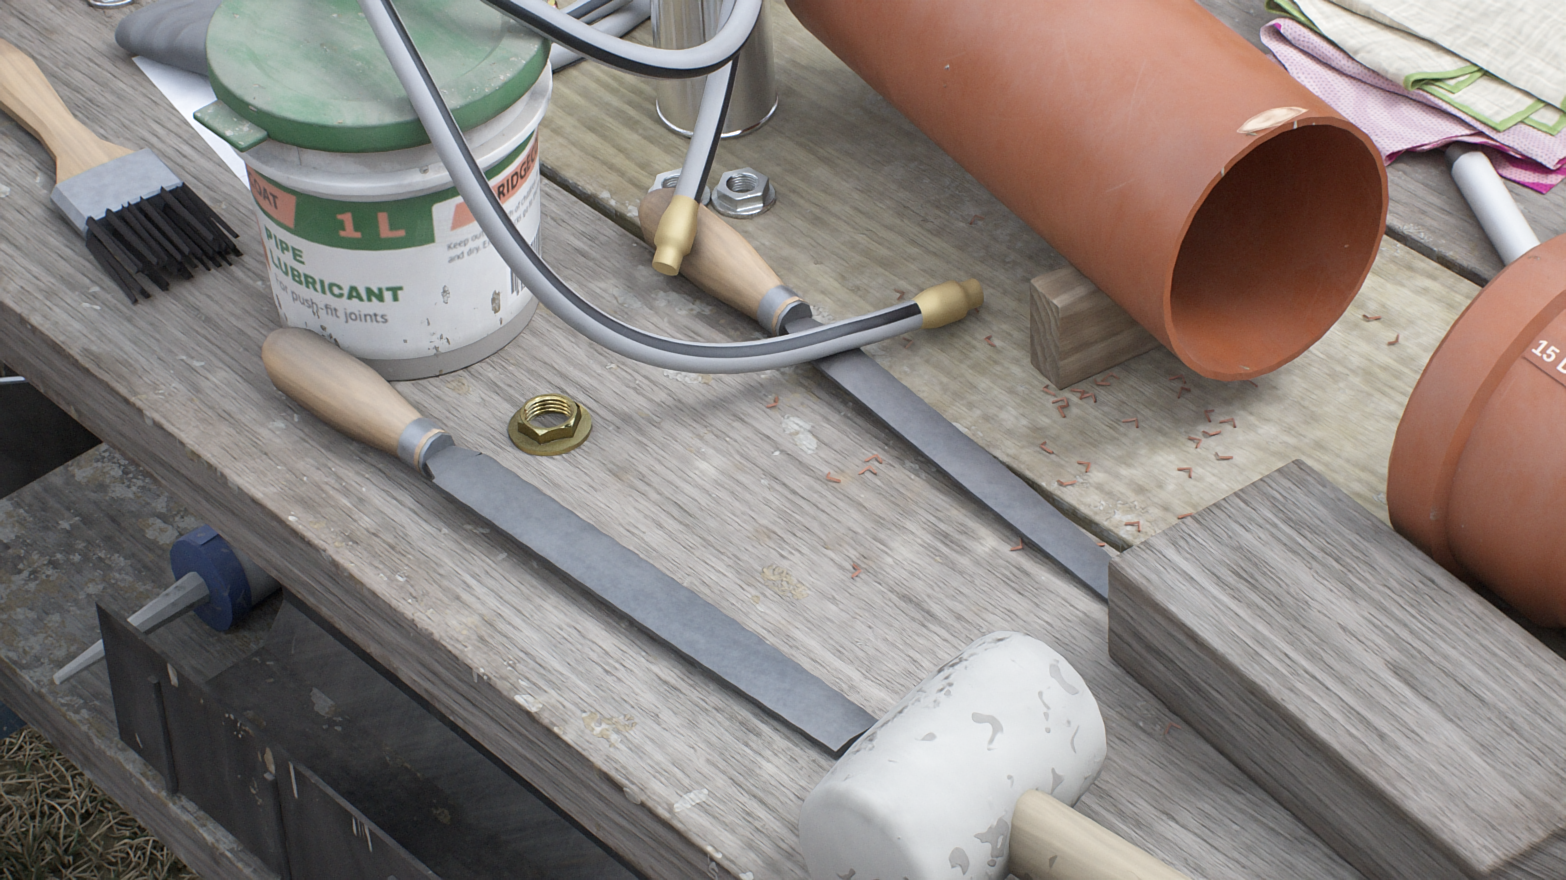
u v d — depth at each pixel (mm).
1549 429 1409
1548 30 1766
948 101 1626
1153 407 1601
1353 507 1474
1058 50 1578
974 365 1628
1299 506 1476
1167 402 1603
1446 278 1658
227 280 1699
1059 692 1381
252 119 1568
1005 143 1595
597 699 1481
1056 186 1569
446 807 2045
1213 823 1414
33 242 1728
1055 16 1587
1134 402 1604
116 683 2073
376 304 1612
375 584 1538
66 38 1854
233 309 1683
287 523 1572
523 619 1518
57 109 1781
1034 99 1579
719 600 1521
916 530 1548
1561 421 1407
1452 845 1336
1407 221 1691
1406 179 1715
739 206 1716
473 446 1602
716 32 1732
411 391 1633
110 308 1687
